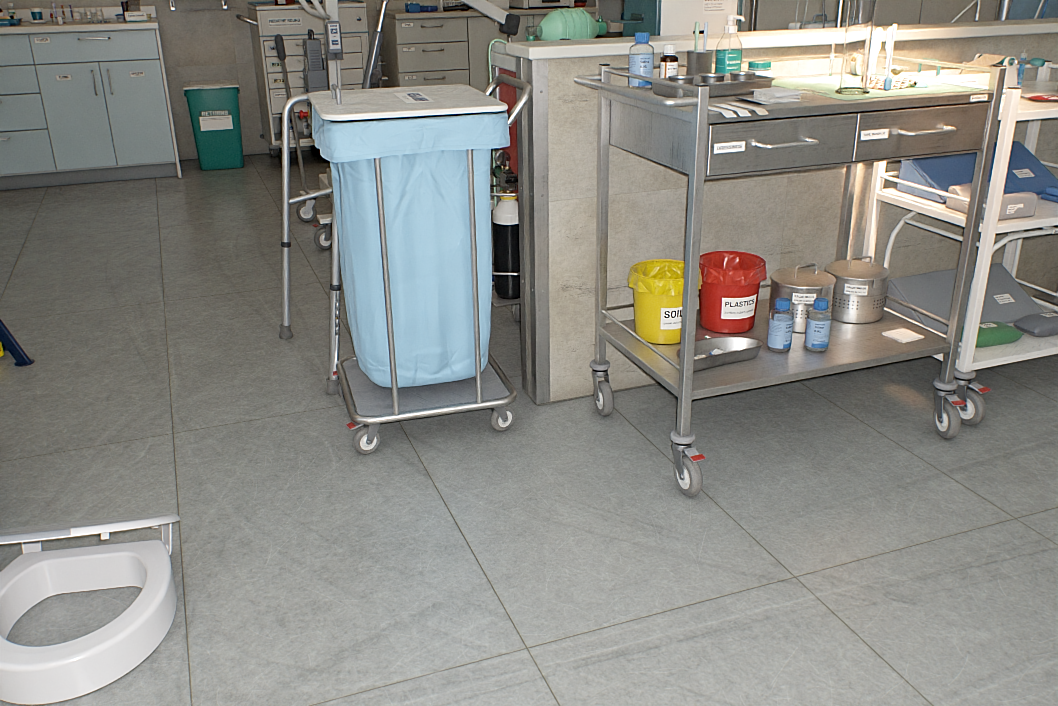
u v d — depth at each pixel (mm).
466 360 2495
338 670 1742
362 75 6007
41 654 1668
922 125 2187
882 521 2176
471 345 2485
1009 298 2920
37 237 4568
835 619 1857
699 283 2458
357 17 5877
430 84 6198
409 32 6033
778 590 1944
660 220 2694
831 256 2959
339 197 2441
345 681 1716
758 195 2782
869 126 2136
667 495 2294
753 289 2524
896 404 2741
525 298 2719
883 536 2120
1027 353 2646
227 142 5969
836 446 2512
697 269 2106
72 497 2324
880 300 2608
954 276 2951
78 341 3292
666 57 2523
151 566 1909
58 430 2661
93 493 2340
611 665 1745
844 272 2599
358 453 2512
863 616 1864
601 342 2647
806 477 2364
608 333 2580
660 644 1796
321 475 2407
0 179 5520
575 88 2463
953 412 2493
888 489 2306
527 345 2769
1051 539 2100
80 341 3292
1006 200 2453
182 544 2129
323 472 2421
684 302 2143
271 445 2561
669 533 2143
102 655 1690
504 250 2943
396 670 1740
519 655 1773
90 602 1939
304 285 3830
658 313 2461
